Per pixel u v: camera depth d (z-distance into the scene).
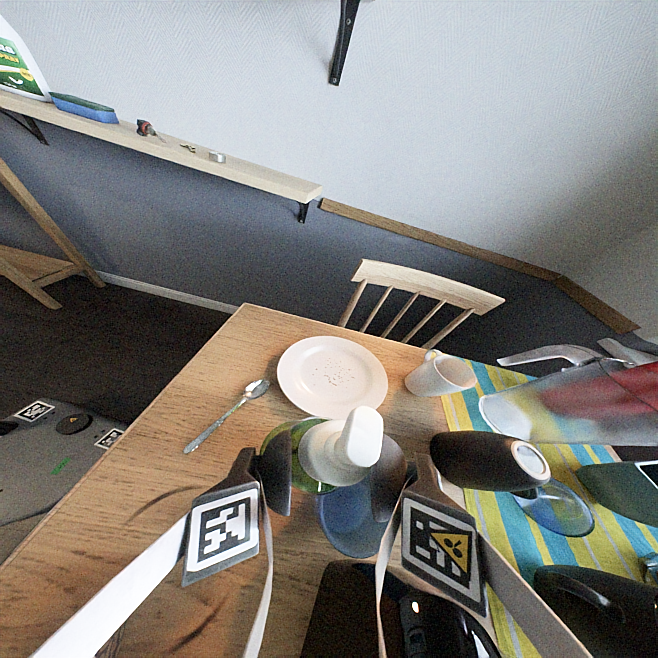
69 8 0.441
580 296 0.674
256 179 0.505
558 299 0.741
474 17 0.379
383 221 0.696
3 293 1.022
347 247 0.806
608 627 0.166
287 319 0.425
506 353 0.836
